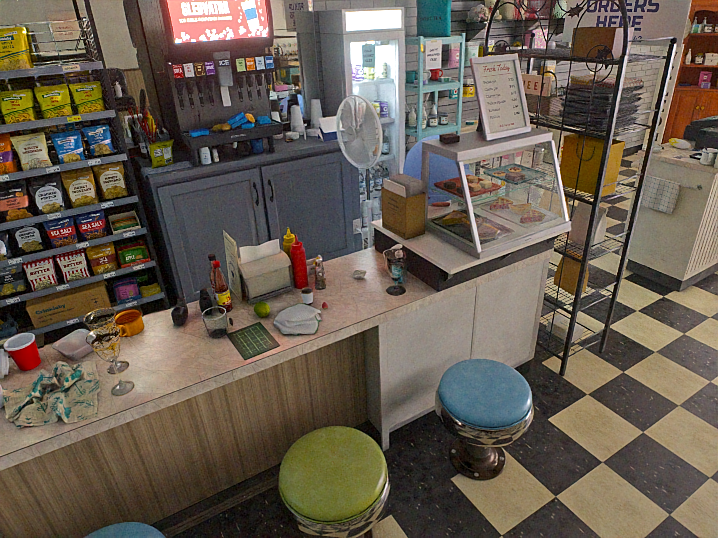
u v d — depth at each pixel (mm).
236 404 1798
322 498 1507
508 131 1991
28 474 1474
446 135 1951
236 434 1855
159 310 3308
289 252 2006
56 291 2693
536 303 2371
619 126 2083
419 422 2260
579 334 2678
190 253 2996
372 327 1908
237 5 2494
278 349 1652
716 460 2050
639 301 3172
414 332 1976
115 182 2740
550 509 1891
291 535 1841
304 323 1747
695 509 1855
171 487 1790
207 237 3013
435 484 2017
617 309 3101
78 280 2734
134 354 1655
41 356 1662
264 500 1980
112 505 1683
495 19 3977
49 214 2527
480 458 2063
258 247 1891
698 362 2615
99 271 2801
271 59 2743
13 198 2462
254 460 1959
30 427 1367
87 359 1639
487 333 2251
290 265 2035
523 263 2174
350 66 3291
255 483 2010
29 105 2349
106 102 2650
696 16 5601
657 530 1789
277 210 3202
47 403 1420
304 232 3370
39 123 2351
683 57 5593
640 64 5581
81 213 2692
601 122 2031
